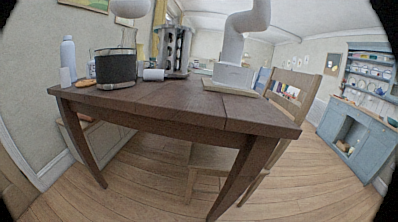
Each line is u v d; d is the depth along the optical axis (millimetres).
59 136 578
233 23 318
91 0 506
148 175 822
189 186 537
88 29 637
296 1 1075
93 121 620
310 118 2182
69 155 659
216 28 4314
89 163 490
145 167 888
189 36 438
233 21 314
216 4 2213
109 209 499
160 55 440
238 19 295
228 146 299
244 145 290
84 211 412
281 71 510
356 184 477
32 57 268
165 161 985
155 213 563
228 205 394
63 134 581
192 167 453
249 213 589
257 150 252
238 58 371
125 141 1057
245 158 275
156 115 221
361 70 726
